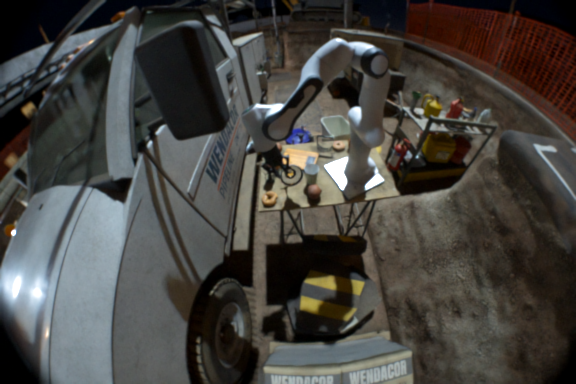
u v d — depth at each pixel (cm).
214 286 80.5
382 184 96.5
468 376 32.7
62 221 24.2
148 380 18.8
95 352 11.7
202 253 74.2
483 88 150.5
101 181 33.1
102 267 24.6
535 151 34.4
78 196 30.6
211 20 96.6
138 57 22.8
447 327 62.8
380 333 92.3
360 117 71.6
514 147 42.8
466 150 150.2
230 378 55.7
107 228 30.2
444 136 158.4
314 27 416.3
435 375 50.8
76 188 32.6
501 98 124.2
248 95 186.5
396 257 123.9
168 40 22.5
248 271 144.6
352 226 128.6
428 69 259.1
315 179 96.3
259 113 58.6
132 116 40.1
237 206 142.2
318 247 114.0
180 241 59.4
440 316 71.4
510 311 32.5
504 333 29.7
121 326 21.3
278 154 71.7
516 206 43.1
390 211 146.0
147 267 38.7
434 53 227.5
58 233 21.6
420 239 110.1
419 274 100.8
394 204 149.2
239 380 64.2
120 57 32.1
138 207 40.2
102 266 24.7
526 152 36.5
